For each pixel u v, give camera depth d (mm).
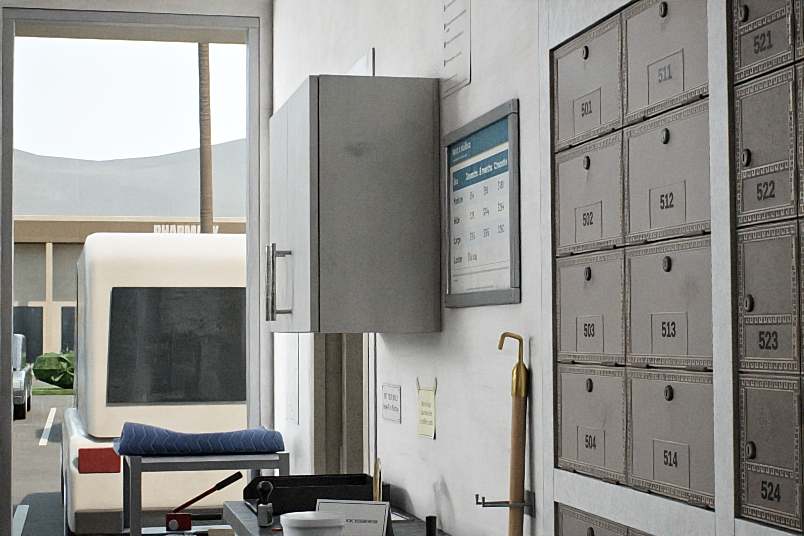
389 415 3440
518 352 2392
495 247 2567
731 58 1666
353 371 4490
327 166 2930
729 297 1657
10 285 5300
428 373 3073
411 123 2972
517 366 2384
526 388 2381
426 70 3099
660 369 1870
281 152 3323
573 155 2202
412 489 3216
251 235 5500
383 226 2950
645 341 1924
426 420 3087
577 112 2188
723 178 1673
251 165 5511
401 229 2958
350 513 2812
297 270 3077
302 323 3007
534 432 2361
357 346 4497
